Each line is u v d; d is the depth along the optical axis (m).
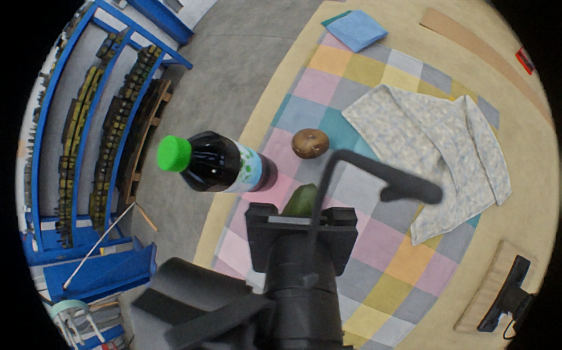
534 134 0.140
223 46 1.480
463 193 0.210
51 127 0.703
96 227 1.225
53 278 0.527
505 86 0.169
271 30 1.330
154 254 1.586
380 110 0.261
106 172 1.224
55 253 0.692
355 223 0.171
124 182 1.657
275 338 0.076
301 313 0.088
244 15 1.453
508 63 0.252
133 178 1.629
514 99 0.161
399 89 0.241
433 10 0.357
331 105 0.288
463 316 0.182
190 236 1.440
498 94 0.180
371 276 0.256
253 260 0.174
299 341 0.074
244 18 1.446
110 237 2.063
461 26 0.322
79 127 0.778
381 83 0.264
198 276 0.089
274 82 0.321
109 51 0.695
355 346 0.249
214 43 1.527
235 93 1.376
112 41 0.736
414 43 0.242
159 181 1.600
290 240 0.148
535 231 0.134
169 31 1.386
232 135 1.354
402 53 0.250
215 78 1.460
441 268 0.219
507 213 0.176
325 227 0.153
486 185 0.196
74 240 0.940
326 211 0.215
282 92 0.315
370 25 0.247
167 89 1.689
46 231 0.936
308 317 0.086
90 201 1.159
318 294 0.102
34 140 0.392
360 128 0.270
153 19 1.116
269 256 0.150
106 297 0.927
